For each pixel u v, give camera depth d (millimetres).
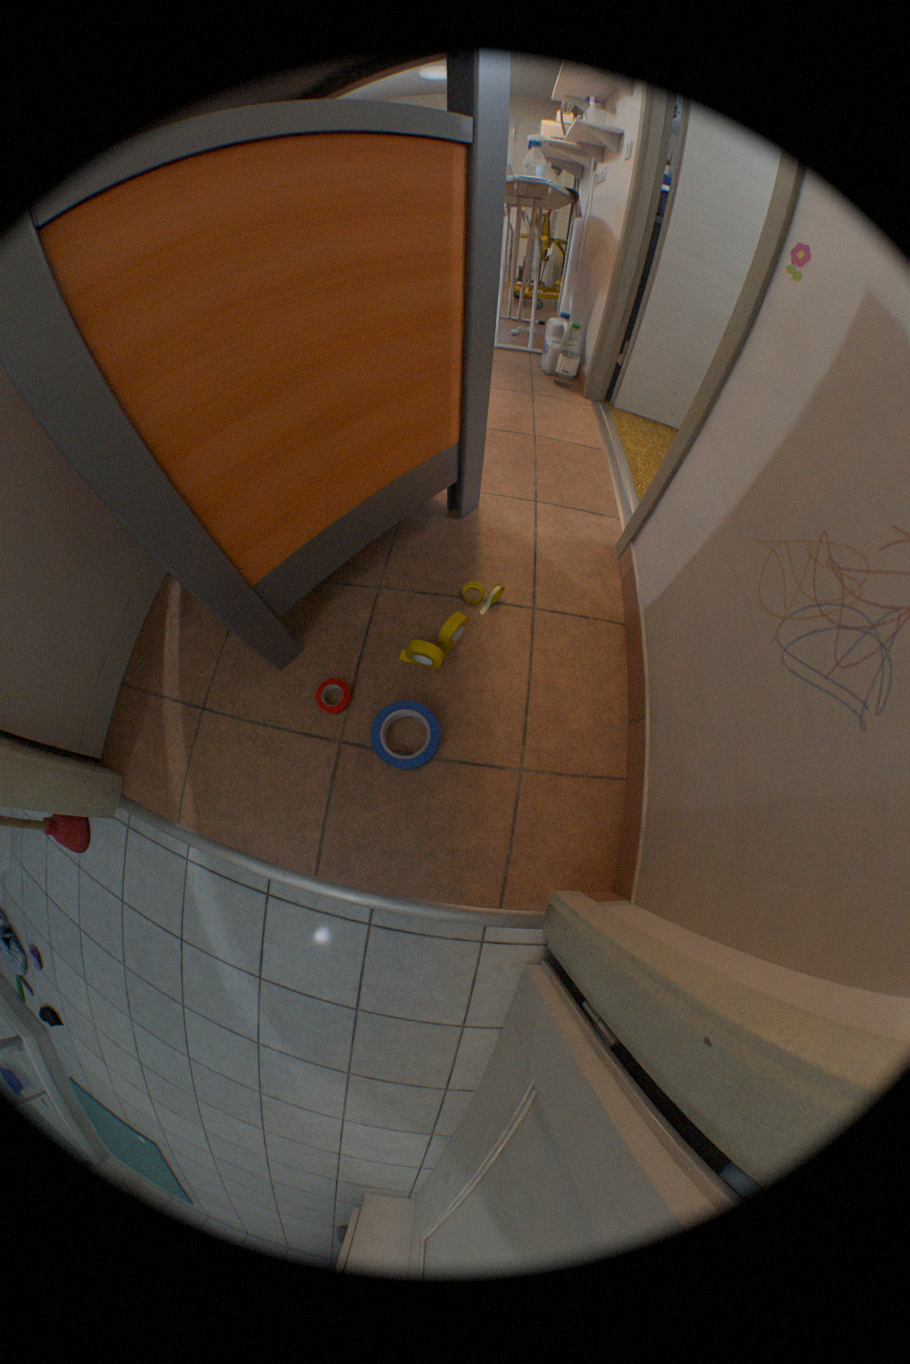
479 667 680
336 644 699
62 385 105
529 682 668
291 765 612
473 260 270
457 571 759
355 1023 425
